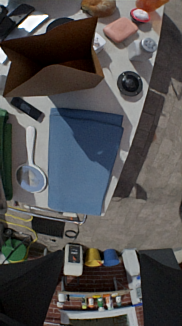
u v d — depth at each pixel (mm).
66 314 1093
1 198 371
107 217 1677
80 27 114
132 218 1732
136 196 1552
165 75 965
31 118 361
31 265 51
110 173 433
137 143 1257
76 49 206
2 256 1583
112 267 1989
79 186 451
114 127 369
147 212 1708
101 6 179
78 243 1921
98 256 1891
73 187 451
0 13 98
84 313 1164
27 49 146
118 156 434
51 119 345
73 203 474
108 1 164
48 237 1830
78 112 350
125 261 1986
